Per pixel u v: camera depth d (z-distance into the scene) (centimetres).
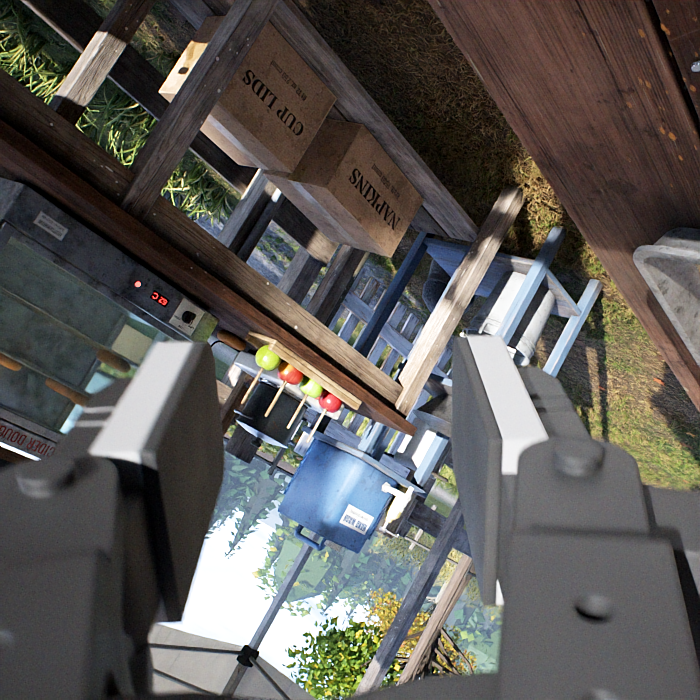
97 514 7.4
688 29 38.3
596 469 8.2
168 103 318.5
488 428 9.3
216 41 186.0
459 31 47.0
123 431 9.1
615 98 45.7
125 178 178.5
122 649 6.7
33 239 183.2
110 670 5.9
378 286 430.8
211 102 186.2
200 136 331.8
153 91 313.0
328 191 236.7
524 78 48.1
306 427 304.5
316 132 230.0
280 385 250.1
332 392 236.3
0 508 7.4
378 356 445.5
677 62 40.7
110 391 11.0
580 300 311.5
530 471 8.2
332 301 301.5
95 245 193.1
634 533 7.3
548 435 10.1
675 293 59.2
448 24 46.9
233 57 186.9
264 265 560.3
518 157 254.5
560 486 8.0
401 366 293.0
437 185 254.2
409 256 316.5
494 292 299.5
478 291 338.5
